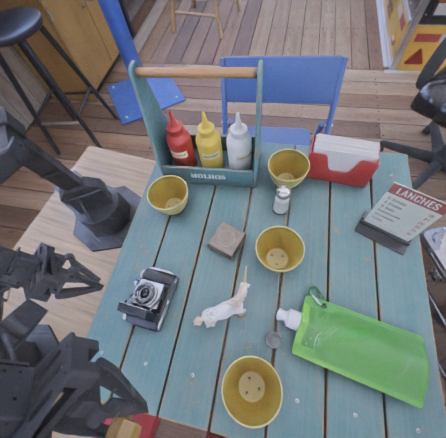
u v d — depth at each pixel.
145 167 0.854
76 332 0.630
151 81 2.159
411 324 0.521
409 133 1.677
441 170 1.458
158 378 0.517
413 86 1.870
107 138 1.911
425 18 1.664
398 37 1.891
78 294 0.451
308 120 1.811
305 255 0.606
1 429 0.202
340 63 0.853
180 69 0.501
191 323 0.559
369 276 0.571
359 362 0.468
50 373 0.217
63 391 0.219
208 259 0.623
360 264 0.585
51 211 0.806
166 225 0.680
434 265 0.997
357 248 0.602
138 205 0.715
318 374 0.496
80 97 2.118
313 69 0.876
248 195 0.696
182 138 0.646
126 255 0.647
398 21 1.933
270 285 0.581
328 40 2.216
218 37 2.392
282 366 0.507
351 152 0.603
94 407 0.221
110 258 0.713
